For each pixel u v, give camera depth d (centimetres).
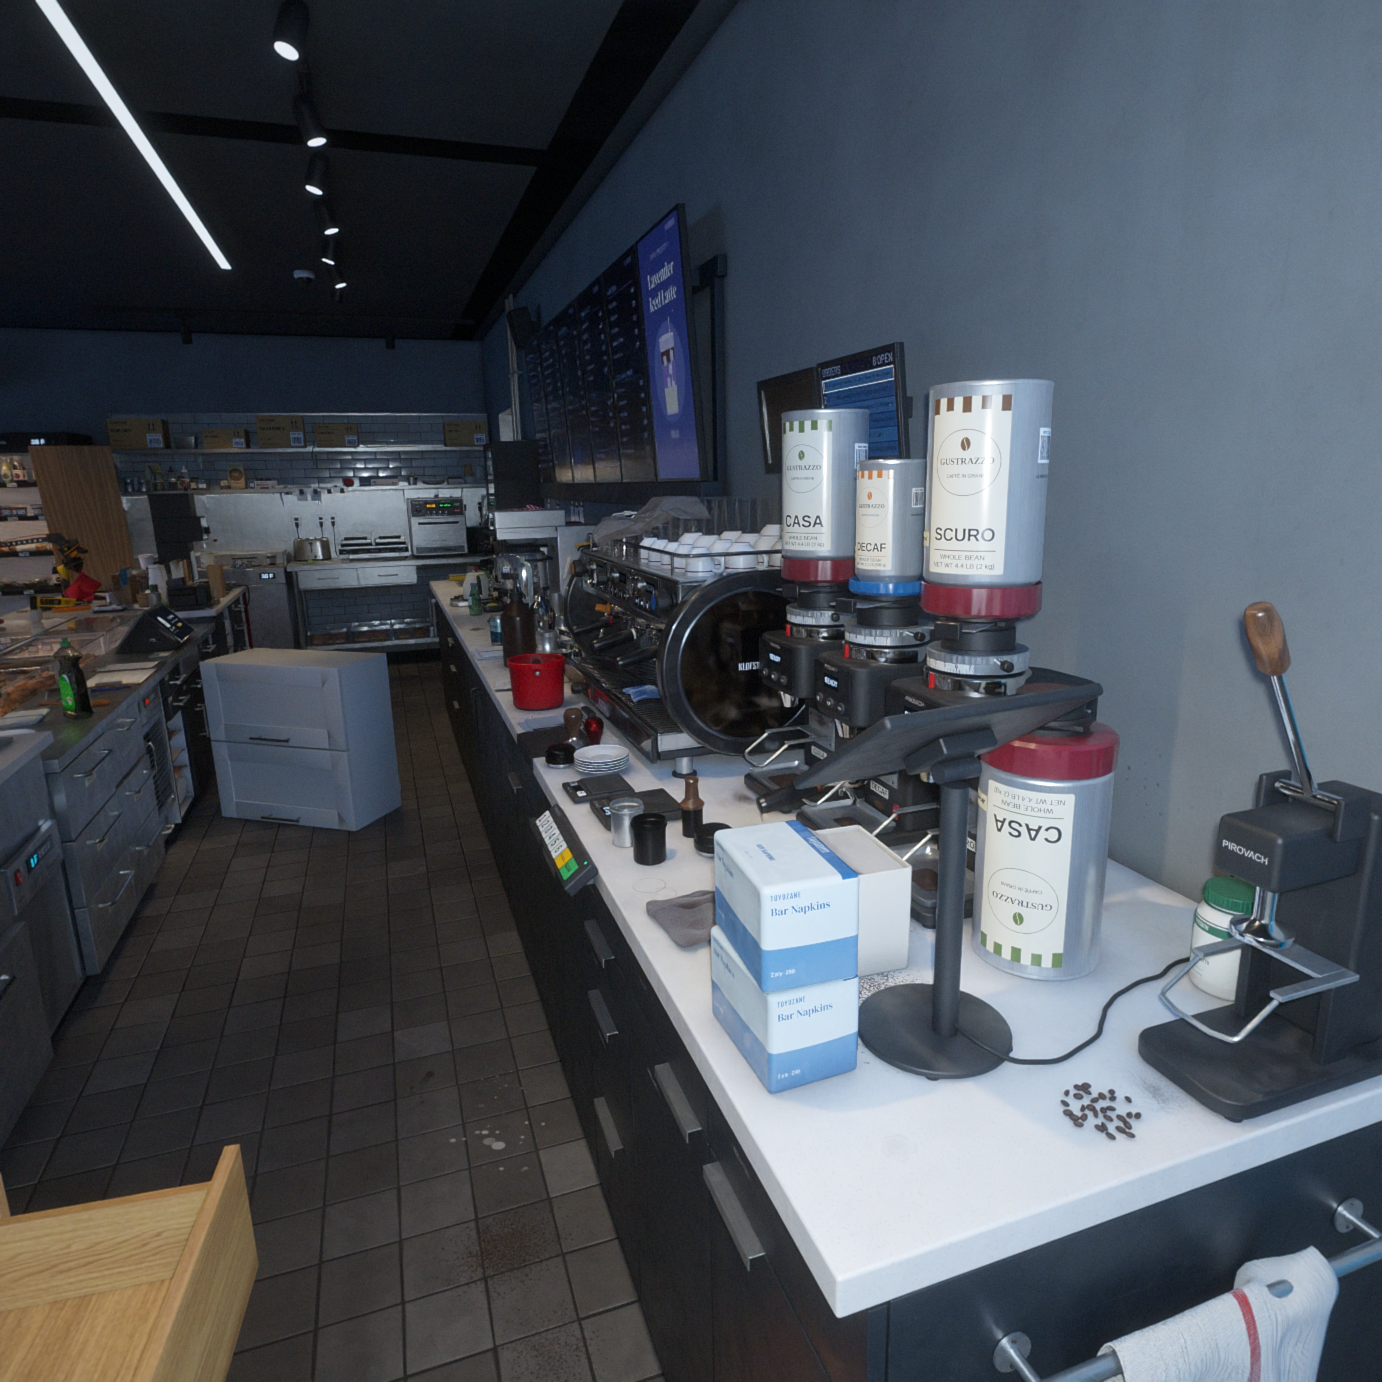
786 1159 82.0
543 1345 163.6
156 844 346.8
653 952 118.3
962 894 93.4
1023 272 150.0
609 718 214.8
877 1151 82.7
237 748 417.9
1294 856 83.6
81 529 586.8
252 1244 100.8
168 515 583.7
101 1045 255.1
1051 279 144.1
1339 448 103.9
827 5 200.3
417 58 271.5
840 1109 88.3
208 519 771.0
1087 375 138.9
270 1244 186.8
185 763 421.9
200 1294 84.5
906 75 175.3
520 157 356.3
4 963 210.3
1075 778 103.4
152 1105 229.7
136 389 734.8
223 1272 91.0
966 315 165.0
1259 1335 79.8
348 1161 209.2
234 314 652.3
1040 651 154.9
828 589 163.9
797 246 224.6
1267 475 112.6
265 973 291.1
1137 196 127.0
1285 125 106.2
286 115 311.0
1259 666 82.4
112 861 293.6
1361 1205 91.8
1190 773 127.9
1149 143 124.3
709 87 267.4
